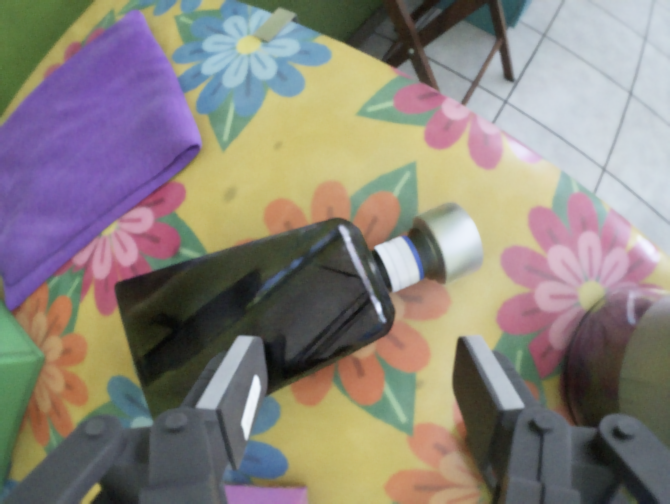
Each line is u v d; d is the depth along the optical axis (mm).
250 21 246
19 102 262
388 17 1117
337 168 214
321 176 214
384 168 212
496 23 852
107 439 59
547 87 1016
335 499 176
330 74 229
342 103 223
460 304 193
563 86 1013
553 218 197
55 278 219
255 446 186
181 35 251
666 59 1008
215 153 224
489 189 204
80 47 265
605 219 193
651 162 936
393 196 208
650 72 1001
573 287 188
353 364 191
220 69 238
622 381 129
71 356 206
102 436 59
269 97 229
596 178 944
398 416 184
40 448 194
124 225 221
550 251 193
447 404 182
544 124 991
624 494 146
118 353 204
